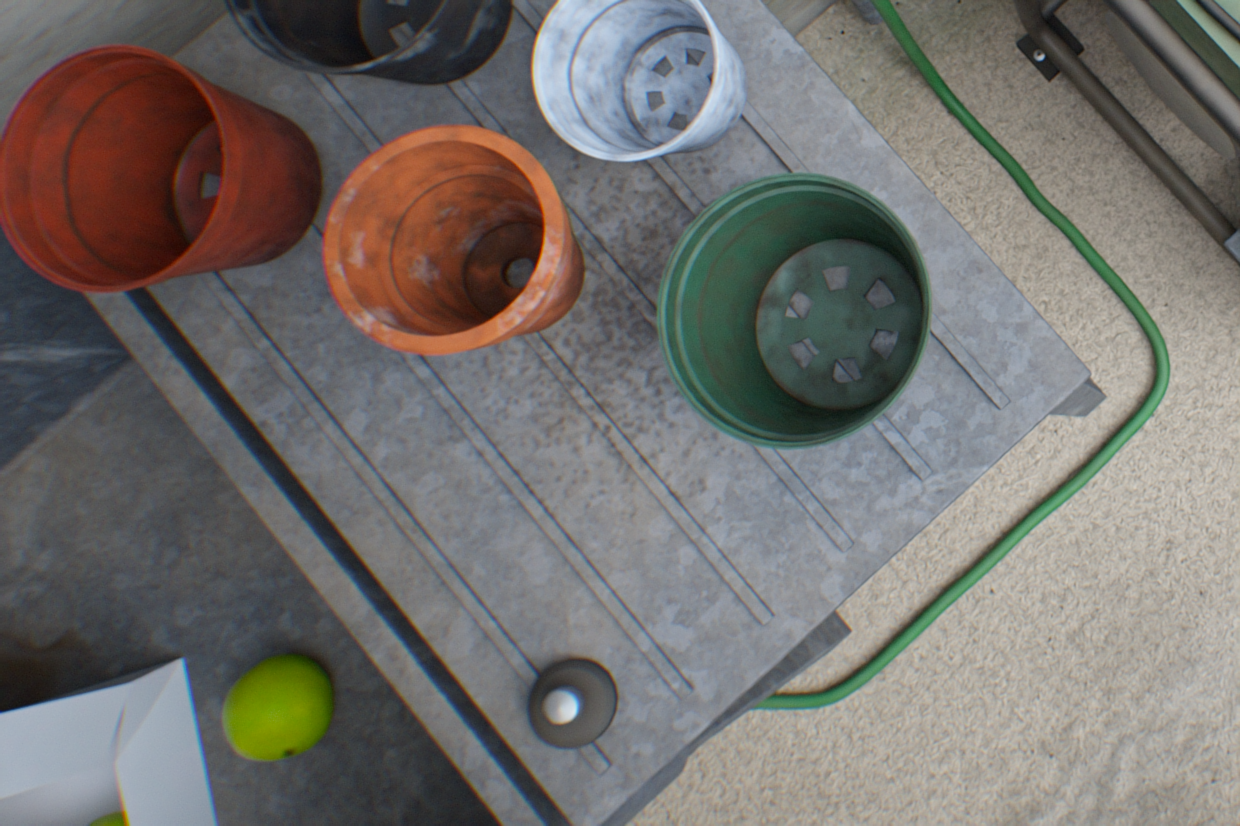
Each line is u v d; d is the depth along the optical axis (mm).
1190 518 1621
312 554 780
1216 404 1641
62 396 1023
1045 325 811
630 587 791
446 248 784
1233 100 1110
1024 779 1580
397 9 835
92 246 757
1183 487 1627
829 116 830
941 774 1582
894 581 1613
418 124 831
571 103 773
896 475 799
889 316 806
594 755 773
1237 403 1641
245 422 832
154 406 1046
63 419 1043
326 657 1018
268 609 1023
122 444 1042
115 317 800
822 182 712
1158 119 1691
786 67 835
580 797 774
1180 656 1599
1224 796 1576
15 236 724
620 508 797
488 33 806
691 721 780
